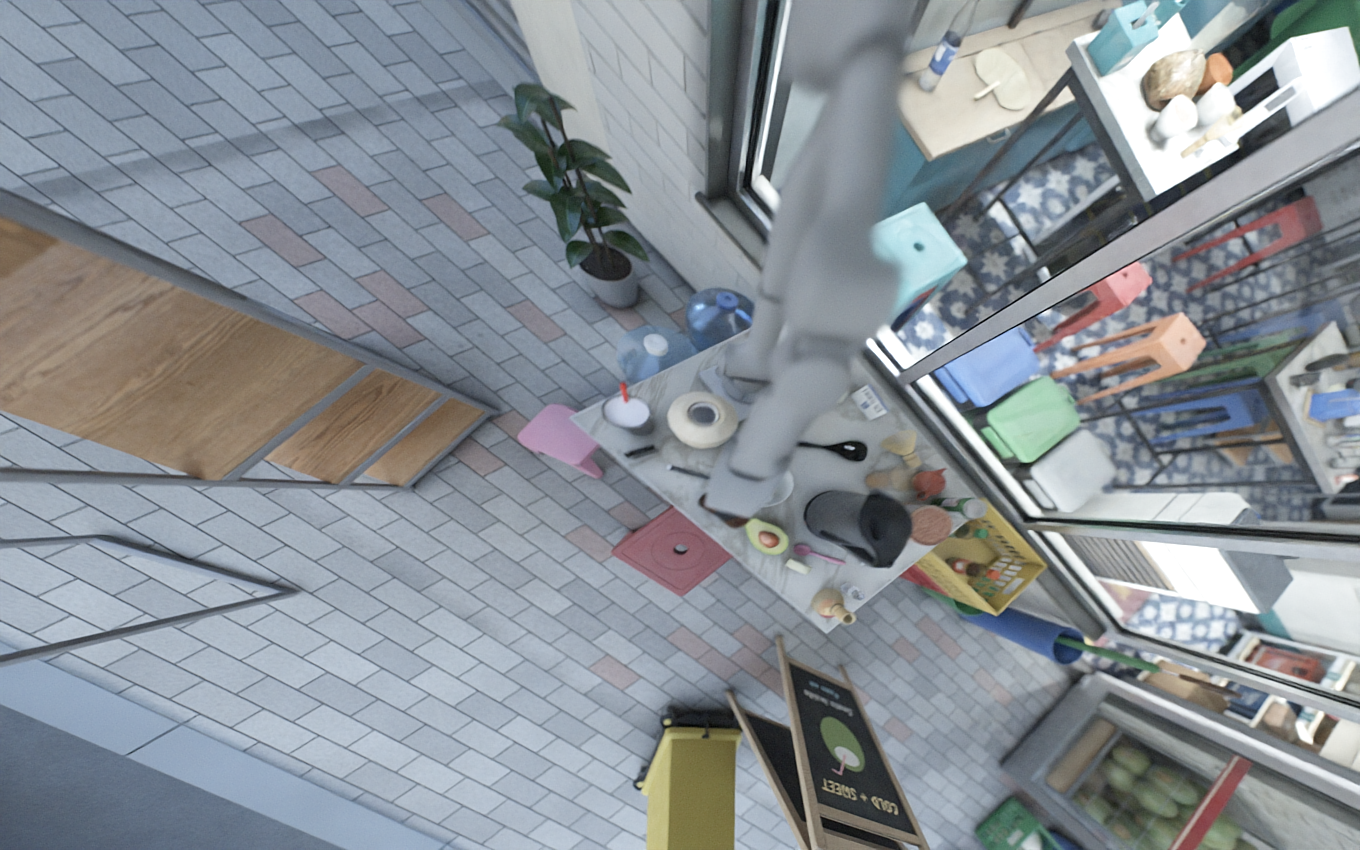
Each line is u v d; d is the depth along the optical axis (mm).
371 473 992
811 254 177
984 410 1172
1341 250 2801
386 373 854
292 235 982
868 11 152
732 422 538
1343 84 1064
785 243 317
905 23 155
